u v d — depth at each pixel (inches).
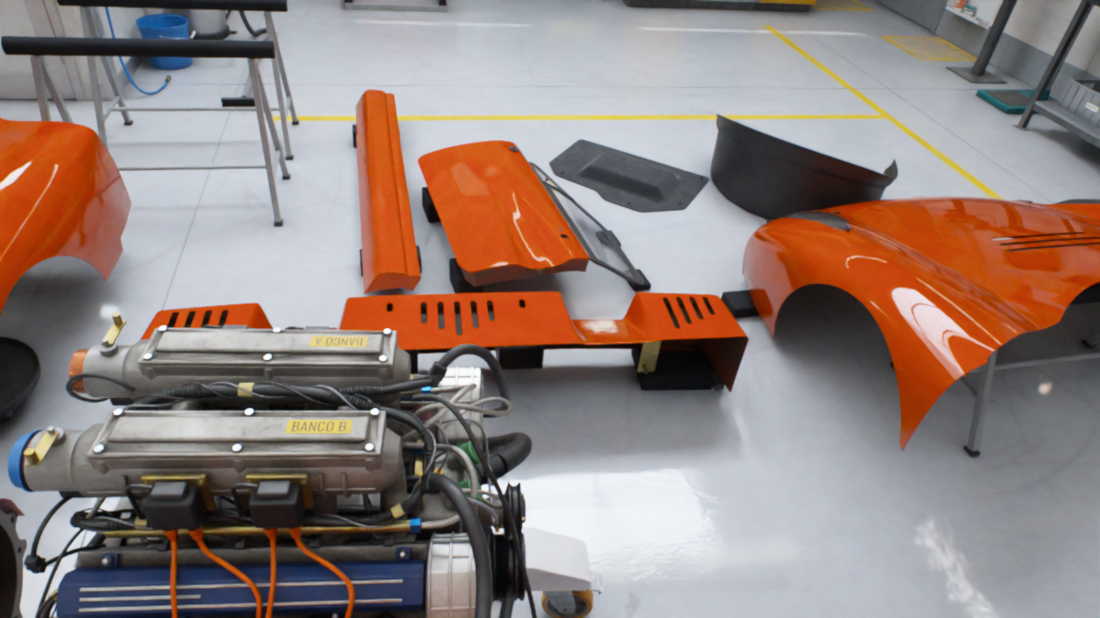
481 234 110.46
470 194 119.49
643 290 117.40
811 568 79.07
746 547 80.47
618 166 146.49
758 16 252.60
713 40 226.30
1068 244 99.92
